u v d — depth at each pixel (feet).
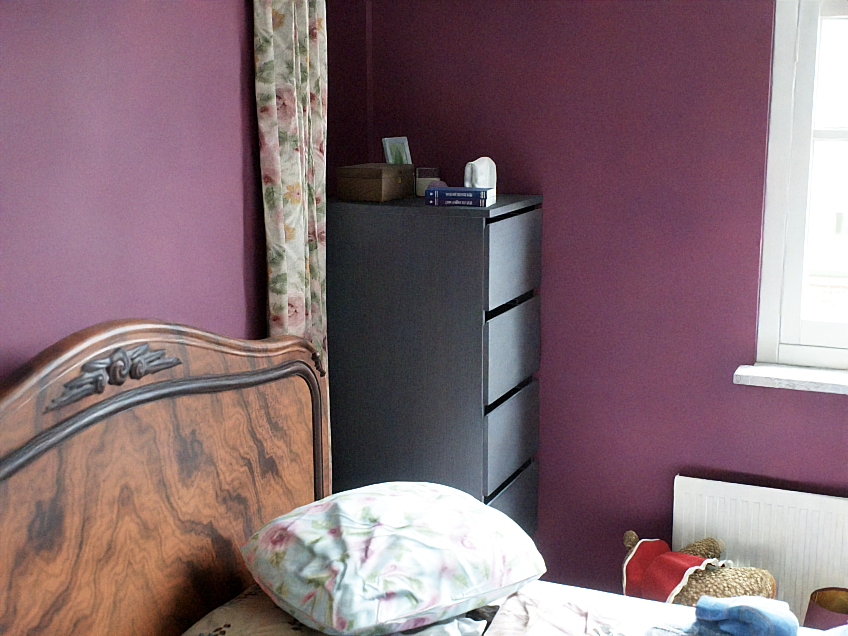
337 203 10.646
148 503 7.768
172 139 8.872
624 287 11.236
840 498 10.493
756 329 10.830
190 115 9.064
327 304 10.869
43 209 7.632
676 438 11.301
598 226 11.231
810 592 10.773
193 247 9.237
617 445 11.570
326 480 10.143
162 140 8.757
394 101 11.886
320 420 9.870
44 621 6.903
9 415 6.490
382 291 10.598
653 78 10.747
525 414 11.392
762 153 10.466
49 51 7.571
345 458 11.105
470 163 10.635
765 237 10.751
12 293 7.429
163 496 7.920
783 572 10.828
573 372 11.621
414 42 11.673
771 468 10.966
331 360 10.965
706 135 10.643
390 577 7.760
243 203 9.865
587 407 11.628
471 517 8.428
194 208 9.209
